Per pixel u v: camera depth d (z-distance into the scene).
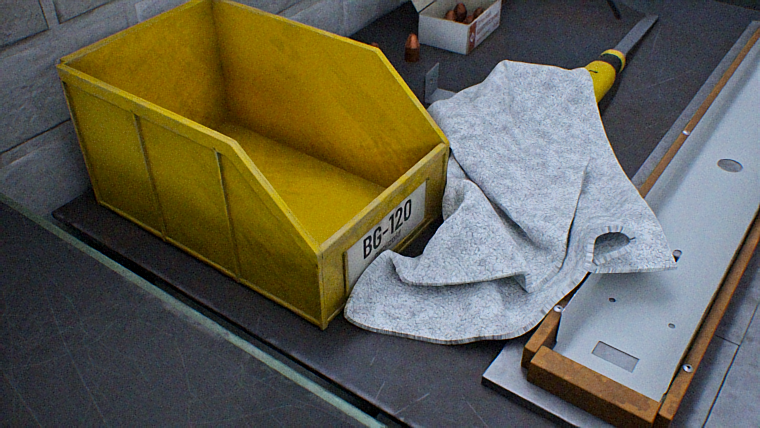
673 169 0.601
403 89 0.525
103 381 0.341
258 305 0.502
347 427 0.321
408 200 0.515
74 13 0.544
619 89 0.730
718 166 0.613
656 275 0.512
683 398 0.433
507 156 0.586
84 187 0.612
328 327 0.487
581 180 0.567
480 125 0.601
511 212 0.536
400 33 0.828
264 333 0.483
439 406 0.438
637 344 0.464
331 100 0.575
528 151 0.598
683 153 0.613
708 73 0.756
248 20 0.584
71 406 0.330
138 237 0.557
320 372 0.458
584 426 0.418
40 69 0.540
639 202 0.525
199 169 0.471
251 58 0.606
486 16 0.799
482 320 0.470
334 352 0.470
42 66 0.540
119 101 0.480
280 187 0.592
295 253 0.456
